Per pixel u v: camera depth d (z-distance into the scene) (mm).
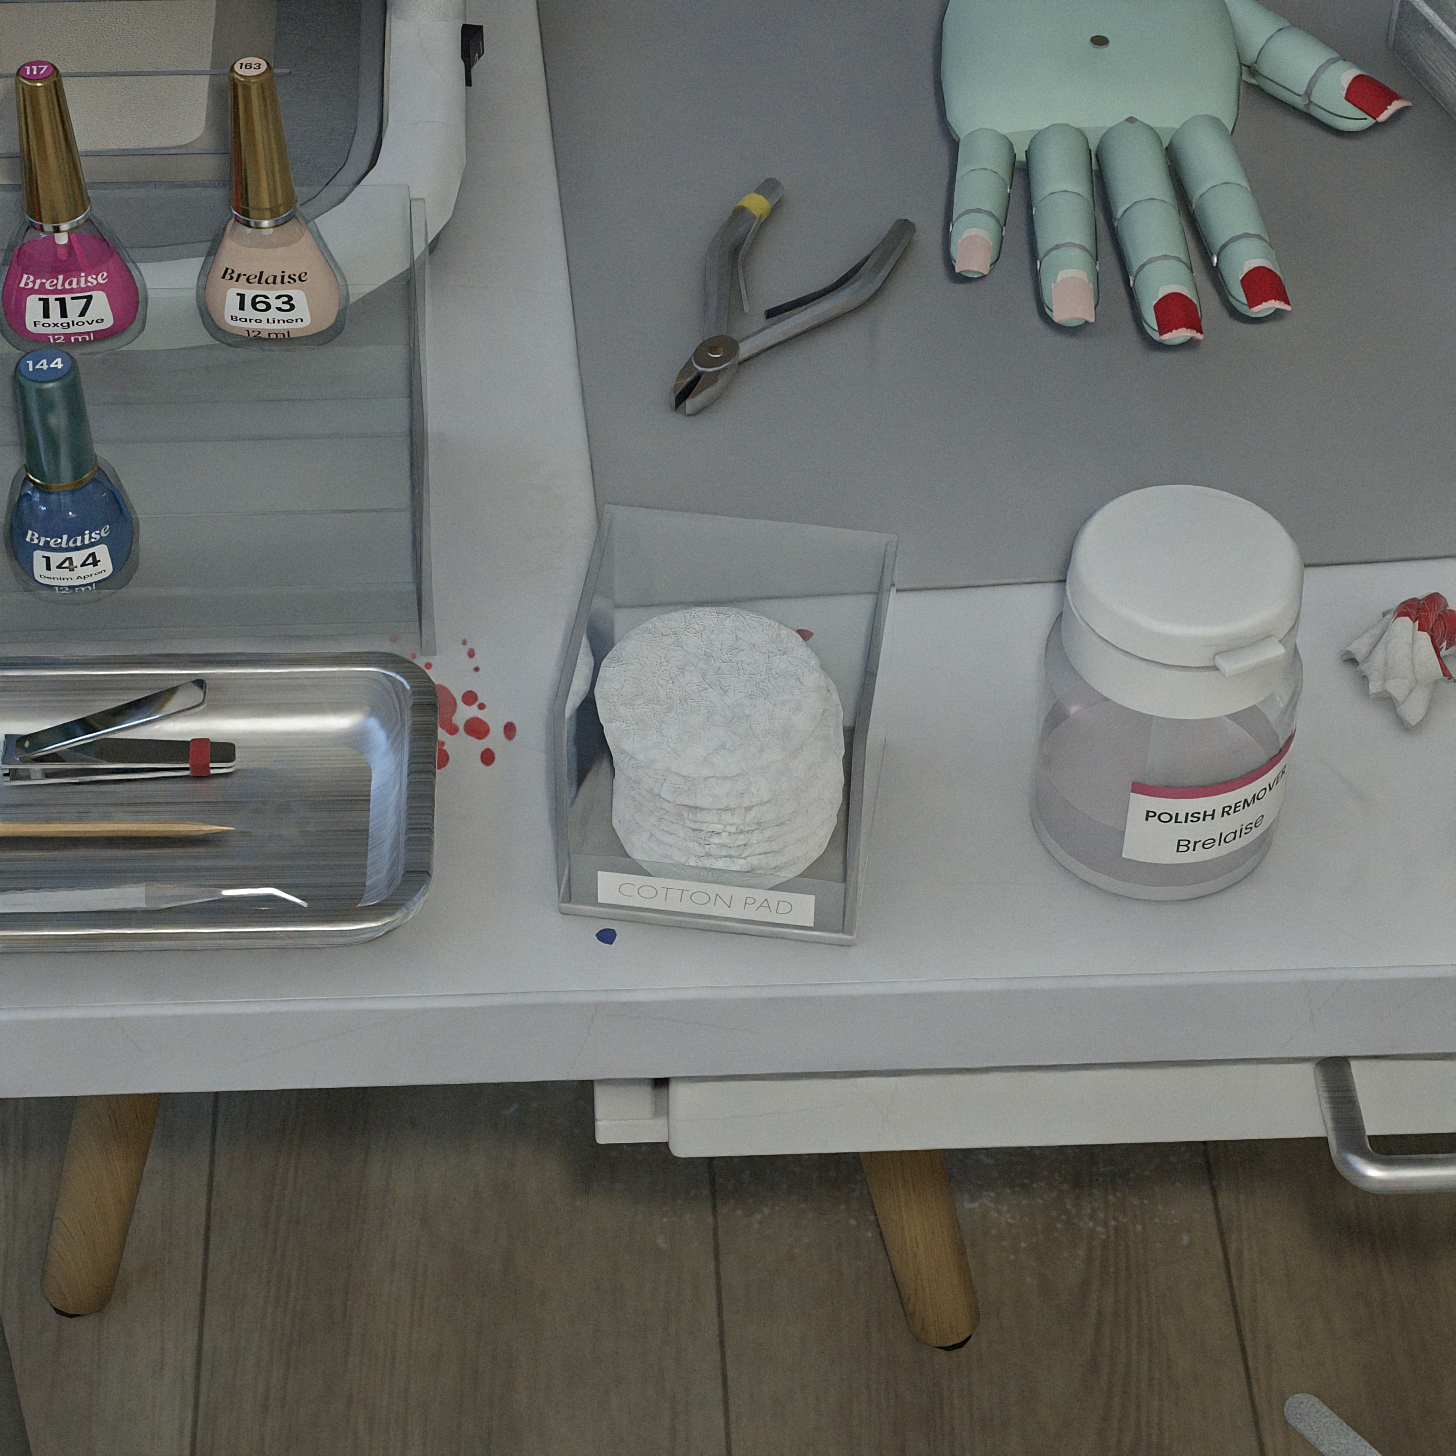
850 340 1002
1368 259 1033
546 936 842
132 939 817
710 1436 1638
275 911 819
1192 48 984
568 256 1029
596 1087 928
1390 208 1051
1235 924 848
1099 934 845
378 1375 1659
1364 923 849
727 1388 1657
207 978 831
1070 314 915
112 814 864
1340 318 1013
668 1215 1728
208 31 1058
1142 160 959
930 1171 1608
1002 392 987
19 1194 1732
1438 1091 919
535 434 974
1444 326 1011
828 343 1001
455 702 897
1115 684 811
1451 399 988
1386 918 850
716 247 1022
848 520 947
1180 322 912
